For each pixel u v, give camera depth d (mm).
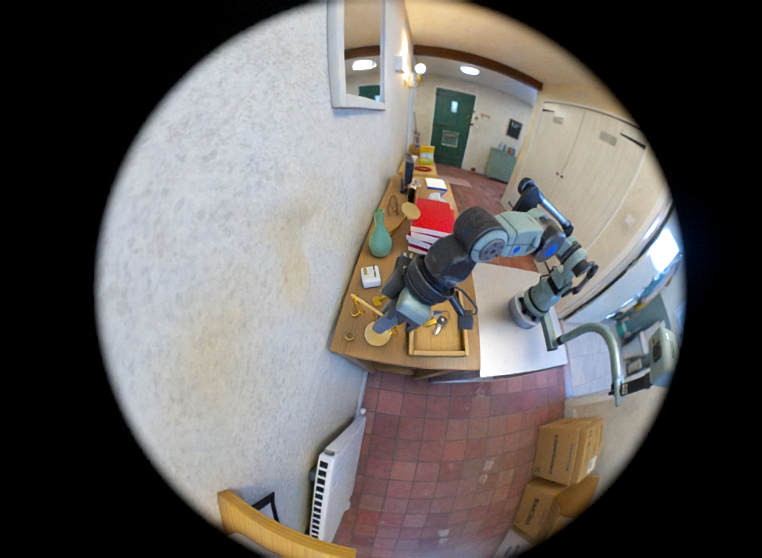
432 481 583
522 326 467
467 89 1668
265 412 150
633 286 435
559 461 317
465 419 821
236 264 118
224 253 101
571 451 287
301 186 190
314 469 242
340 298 431
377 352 334
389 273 448
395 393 938
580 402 563
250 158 95
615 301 671
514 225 120
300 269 235
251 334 144
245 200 110
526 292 450
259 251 146
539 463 458
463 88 1674
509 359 420
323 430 344
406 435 784
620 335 891
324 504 149
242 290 129
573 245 190
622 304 655
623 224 354
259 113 73
